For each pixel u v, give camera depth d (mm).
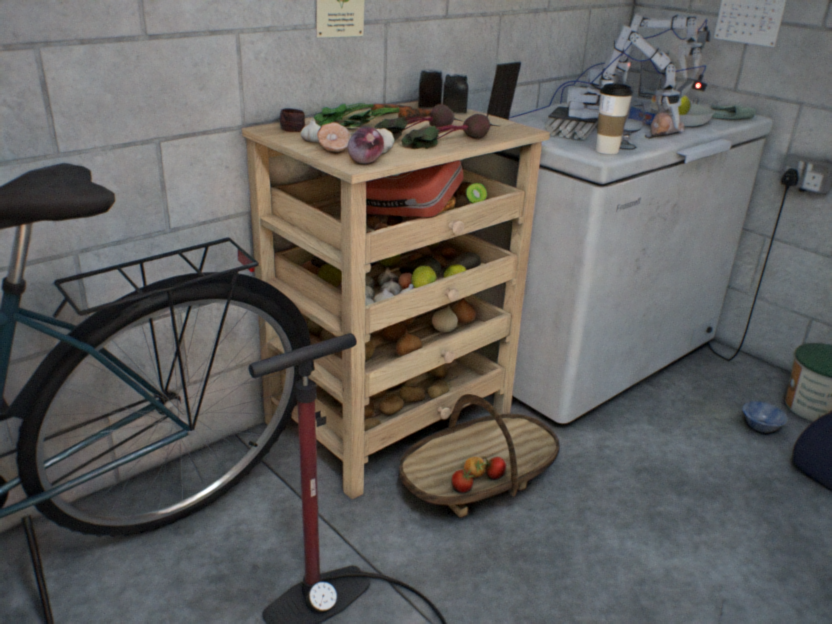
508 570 1821
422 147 1777
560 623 1690
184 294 1569
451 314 2173
